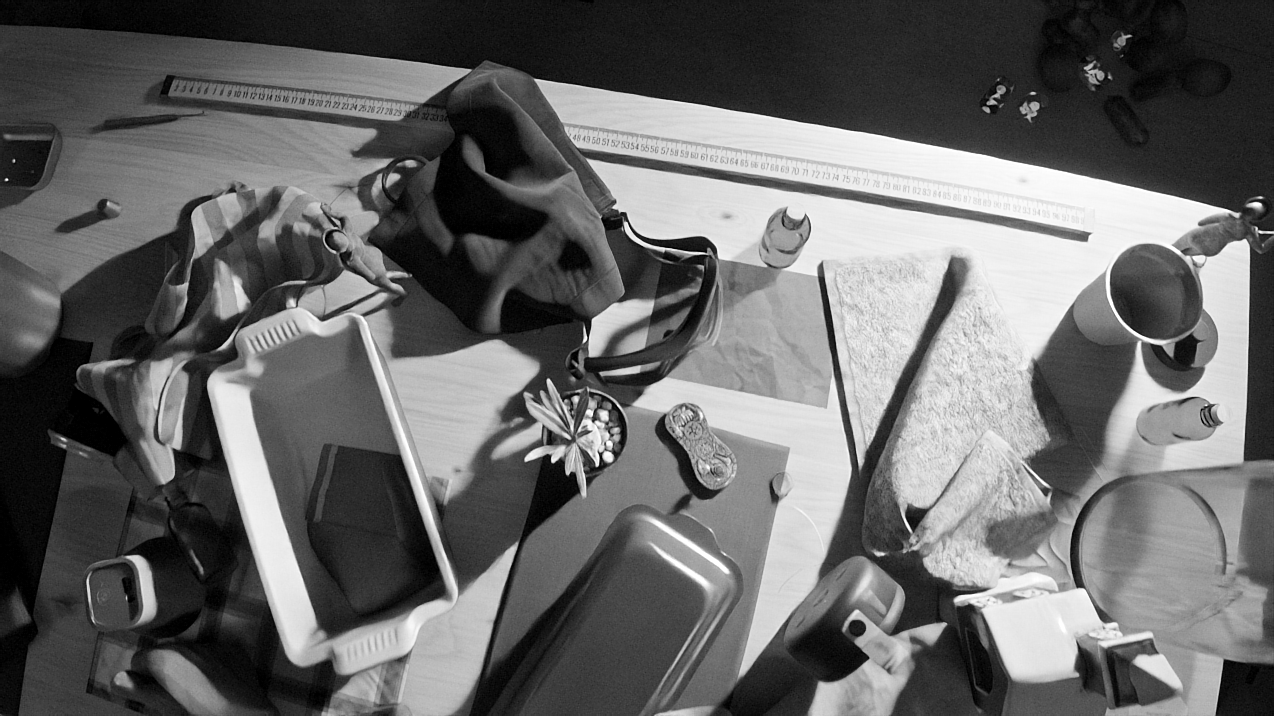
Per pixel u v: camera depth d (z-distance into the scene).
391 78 0.756
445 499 0.668
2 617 0.640
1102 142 1.659
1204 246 0.599
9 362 0.668
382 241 0.709
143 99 0.768
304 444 0.674
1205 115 1.664
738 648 0.632
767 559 0.647
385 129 0.744
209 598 0.658
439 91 0.750
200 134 0.754
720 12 1.763
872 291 0.685
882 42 1.730
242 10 1.831
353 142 0.743
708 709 0.618
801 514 0.653
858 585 0.550
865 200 0.708
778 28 1.748
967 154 0.713
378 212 0.723
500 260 0.664
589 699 0.564
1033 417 0.630
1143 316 0.656
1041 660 0.507
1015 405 0.631
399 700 0.634
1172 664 0.611
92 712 0.641
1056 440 0.625
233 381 0.622
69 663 0.651
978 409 0.631
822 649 0.544
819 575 0.642
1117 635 0.483
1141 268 0.635
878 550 0.625
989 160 0.711
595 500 0.662
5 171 0.756
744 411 0.673
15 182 0.752
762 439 0.667
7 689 0.646
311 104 0.745
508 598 0.648
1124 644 0.468
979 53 1.715
